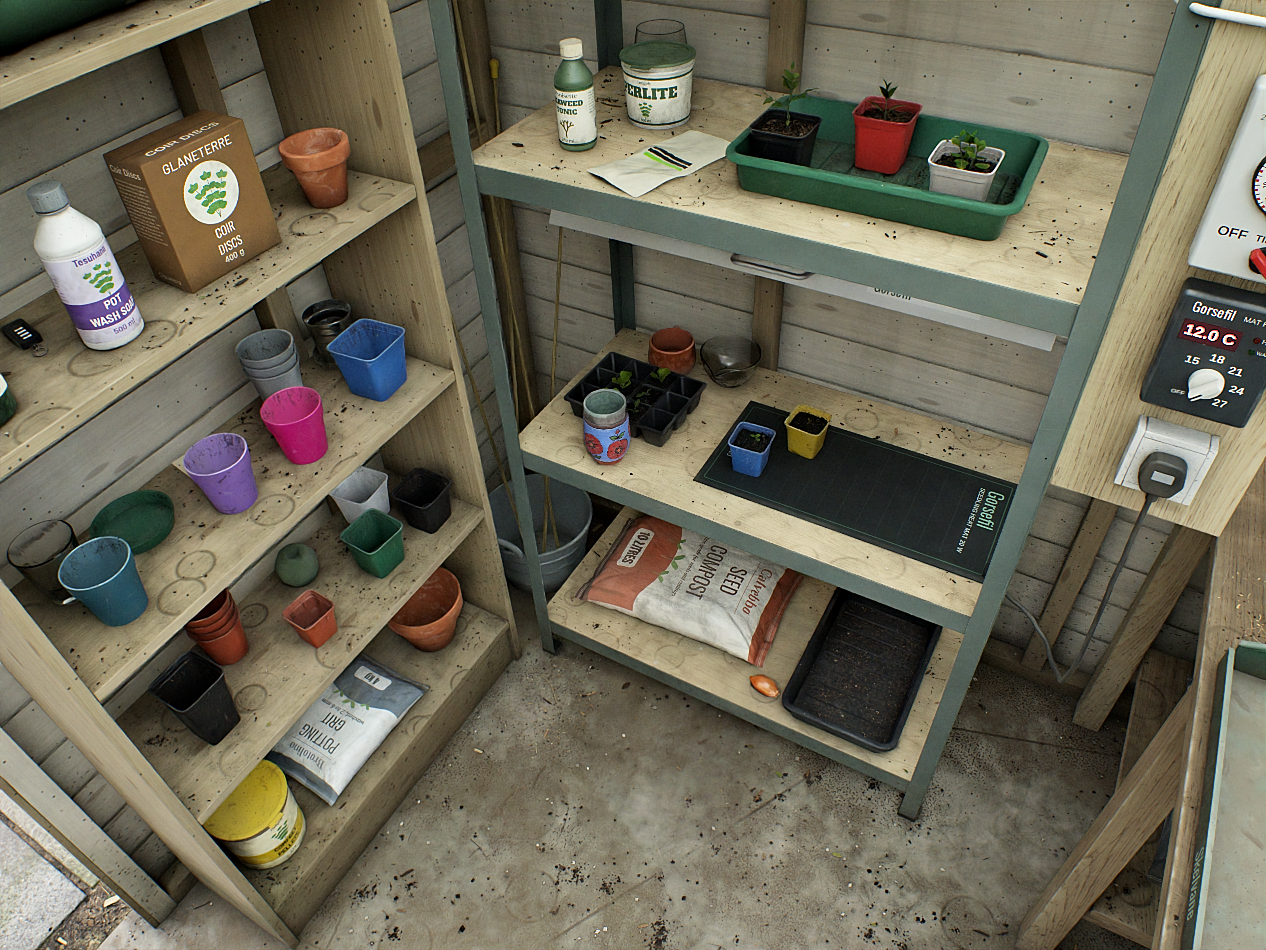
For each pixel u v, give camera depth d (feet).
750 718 6.082
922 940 5.299
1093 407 3.396
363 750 5.678
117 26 2.898
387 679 6.004
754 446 5.142
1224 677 3.109
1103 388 3.327
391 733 5.925
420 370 5.023
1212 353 2.926
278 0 3.950
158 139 3.407
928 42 4.372
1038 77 4.218
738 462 5.184
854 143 4.210
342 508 5.603
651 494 5.157
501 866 5.750
